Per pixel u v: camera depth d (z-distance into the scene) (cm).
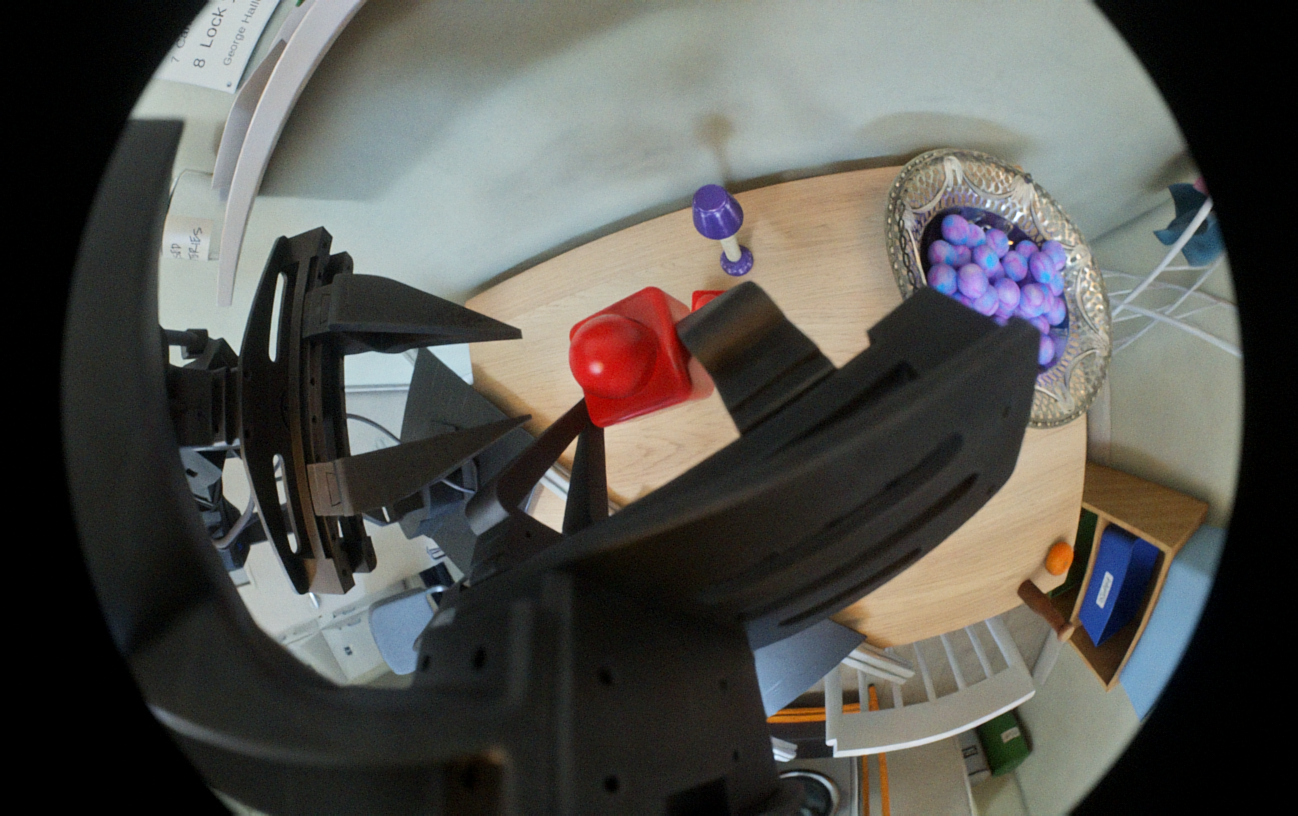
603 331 11.0
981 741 50.1
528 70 17.3
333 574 7.7
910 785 44.3
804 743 79.4
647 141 29.7
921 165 20.8
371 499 8.3
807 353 5.2
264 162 6.1
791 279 37.1
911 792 40.2
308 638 101.0
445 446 10.2
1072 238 14.8
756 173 37.7
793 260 36.9
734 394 5.8
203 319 20.7
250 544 19.4
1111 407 42.9
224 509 16.6
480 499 8.9
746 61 19.0
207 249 7.9
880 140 28.5
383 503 8.5
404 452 9.3
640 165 33.9
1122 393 36.4
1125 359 33.5
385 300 9.3
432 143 21.5
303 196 18.2
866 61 16.6
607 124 26.1
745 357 6.2
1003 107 14.7
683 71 20.3
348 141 16.0
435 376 54.9
